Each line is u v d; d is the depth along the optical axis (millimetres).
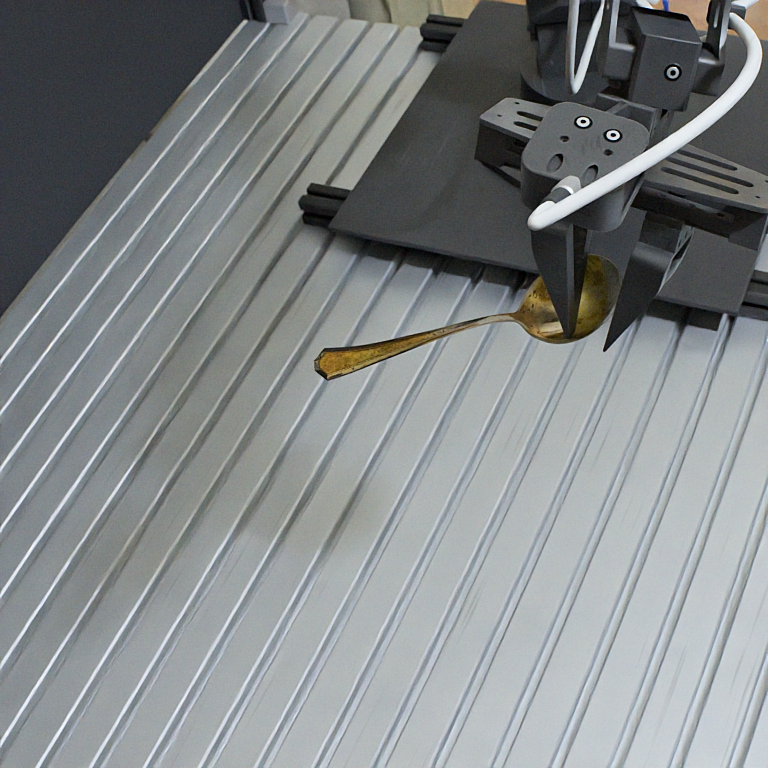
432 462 1095
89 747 969
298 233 1303
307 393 1164
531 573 1013
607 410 1103
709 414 1084
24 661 1027
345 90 1440
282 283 1258
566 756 912
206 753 954
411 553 1041
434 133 1312
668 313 1162
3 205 1252
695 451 1062
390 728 947
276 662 995
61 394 1219
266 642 1007
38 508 1125
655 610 975
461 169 1270
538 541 1045
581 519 1037
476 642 981
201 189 1367
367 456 1109
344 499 1084
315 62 1483
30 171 1277
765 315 1134
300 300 1240
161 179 1388
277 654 999
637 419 1094
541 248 688
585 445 1098
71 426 1181
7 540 1108
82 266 1333
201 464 1130
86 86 1324
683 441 1086
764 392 1090
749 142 1237
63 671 1016
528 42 1388
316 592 1030
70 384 1229
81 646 1029
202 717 973
